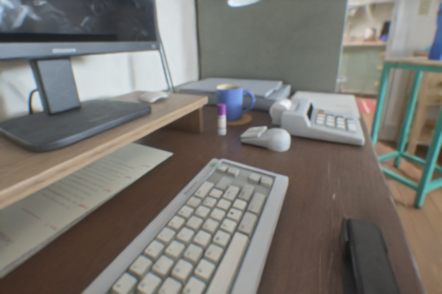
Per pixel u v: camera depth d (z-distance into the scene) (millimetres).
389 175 1434
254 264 219
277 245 260
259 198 305
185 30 1023
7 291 218
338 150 478
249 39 986
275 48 949
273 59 966
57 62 394
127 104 459
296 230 280
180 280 202
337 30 834
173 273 205
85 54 393
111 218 306
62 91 406
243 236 246
